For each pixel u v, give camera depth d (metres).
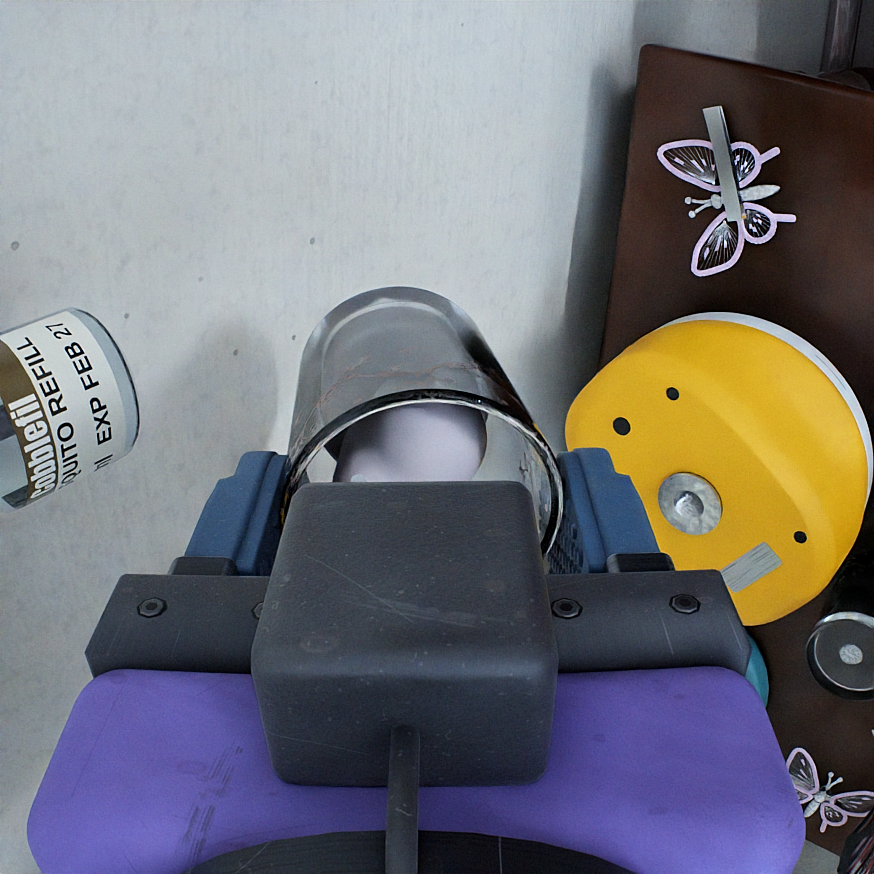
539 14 0.373
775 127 0.370
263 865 0.078
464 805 0.091
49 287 0.234
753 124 0.376
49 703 0.289
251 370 0.317
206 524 0.153
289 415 0.343
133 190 0.245
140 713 0.102
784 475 0.354
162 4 0.225
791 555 0.366
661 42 0.479
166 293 0.271
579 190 0.464
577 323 0.522
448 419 0.174
